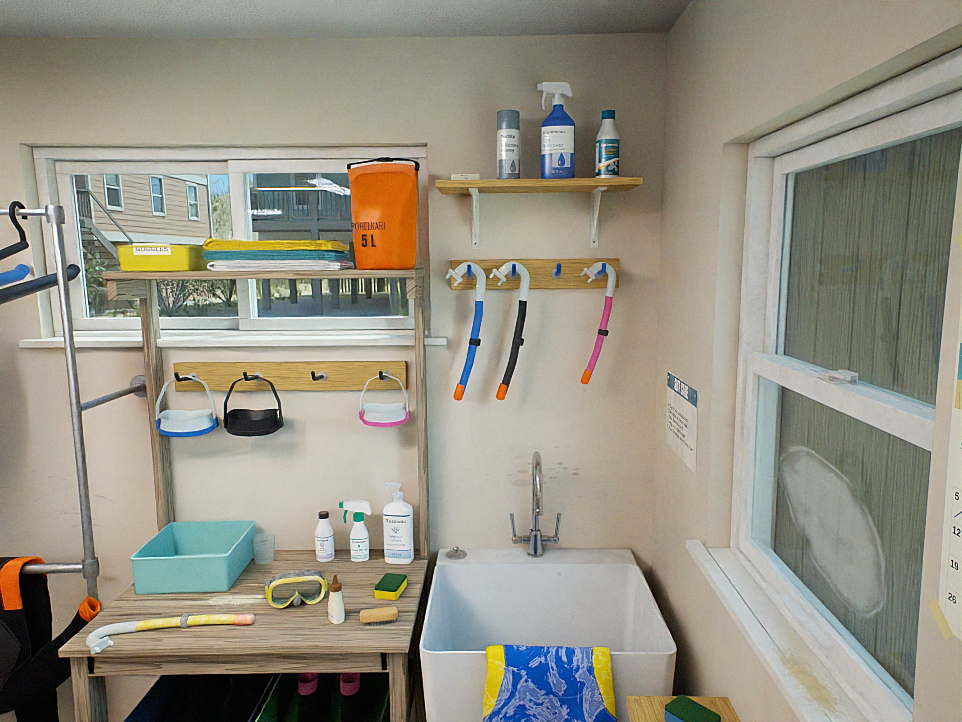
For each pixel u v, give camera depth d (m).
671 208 1.973
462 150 2.073
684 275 1.839
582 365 2.164
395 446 2.215
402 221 1.917
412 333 2.214
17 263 2.149
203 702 2.020
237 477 2.239
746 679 1.416
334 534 2.263
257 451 2.225
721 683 1.575
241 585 2.030
